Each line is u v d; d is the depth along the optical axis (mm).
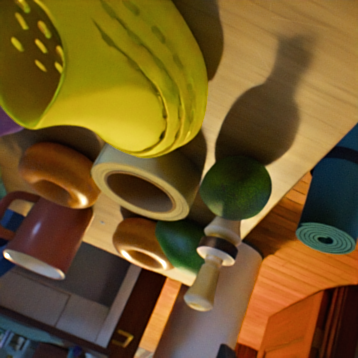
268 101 384
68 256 641
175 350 2193
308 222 789
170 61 326
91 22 279
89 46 282
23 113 306
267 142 428
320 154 418
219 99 400
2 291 1708
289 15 311
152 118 349
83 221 663
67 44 269
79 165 538
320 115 378
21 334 1820
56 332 1677
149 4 305
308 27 314
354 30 304
